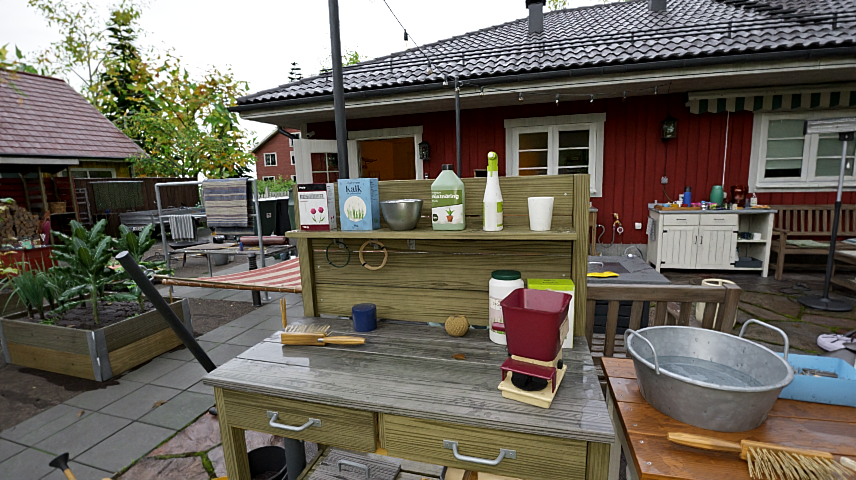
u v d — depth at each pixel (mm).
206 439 2023
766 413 813
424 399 879
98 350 2619
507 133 5692
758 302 3791
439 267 1314
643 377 929
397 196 1313
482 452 831
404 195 1306
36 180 7923
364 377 988
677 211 4791
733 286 1497
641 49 4594
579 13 7724
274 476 1483
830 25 4218
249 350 1171
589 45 4853
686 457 750
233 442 1061
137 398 2438
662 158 5192
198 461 1856
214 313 4085
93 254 2854
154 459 1873
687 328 1080
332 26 1420
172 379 2677
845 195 4673
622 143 5299
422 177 6164
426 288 1347
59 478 1739
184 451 1930
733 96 4706
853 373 907
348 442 927
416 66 5762
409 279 1352
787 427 817
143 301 3433
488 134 5780
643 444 795
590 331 1681
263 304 4352
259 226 4392
